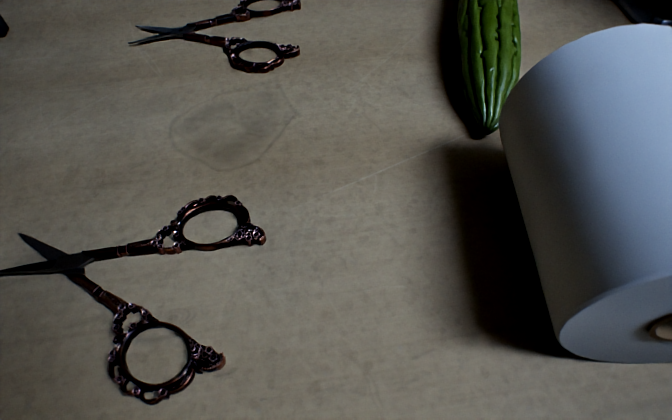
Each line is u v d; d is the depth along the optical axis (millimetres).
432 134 255
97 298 199
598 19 321
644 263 123
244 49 308
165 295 199
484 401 169
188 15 340
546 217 160
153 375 178
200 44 316
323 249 211
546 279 159
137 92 286
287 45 303
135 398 173
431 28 320
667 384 170
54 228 223
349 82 285
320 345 184
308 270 205
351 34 318
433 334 185
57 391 175
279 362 180
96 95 285
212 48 313
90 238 219
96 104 280
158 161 249
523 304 192
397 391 172
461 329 186
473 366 177
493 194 228
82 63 307
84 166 248
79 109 278
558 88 171
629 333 151
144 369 180
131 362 181
